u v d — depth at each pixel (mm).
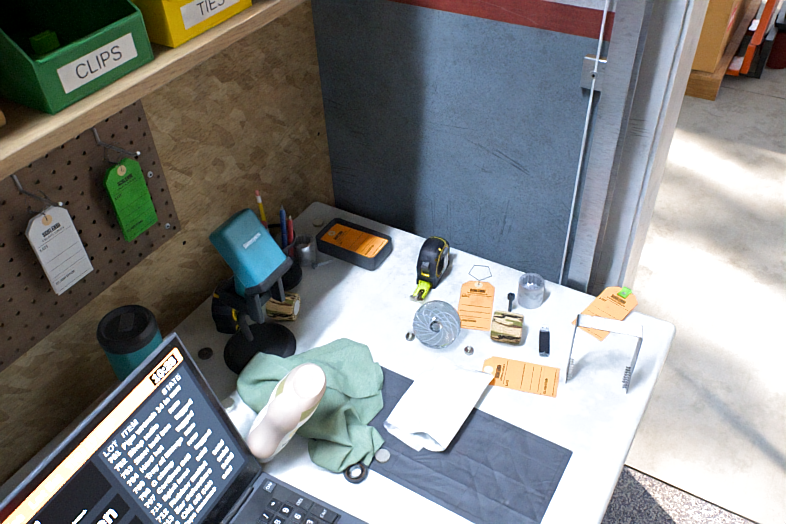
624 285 1339
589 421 1022
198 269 1263
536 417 1032
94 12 724
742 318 2148
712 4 2948
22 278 919
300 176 1452
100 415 748
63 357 1055
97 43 657
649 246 2420
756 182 2670
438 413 1001
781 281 2261
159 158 1094
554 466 968
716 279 2282
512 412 1041
